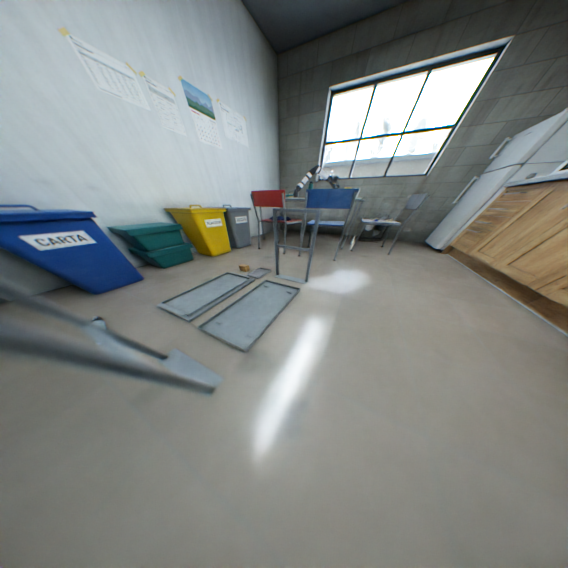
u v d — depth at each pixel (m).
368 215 2.431
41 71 0.705
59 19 0.697
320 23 1.389
